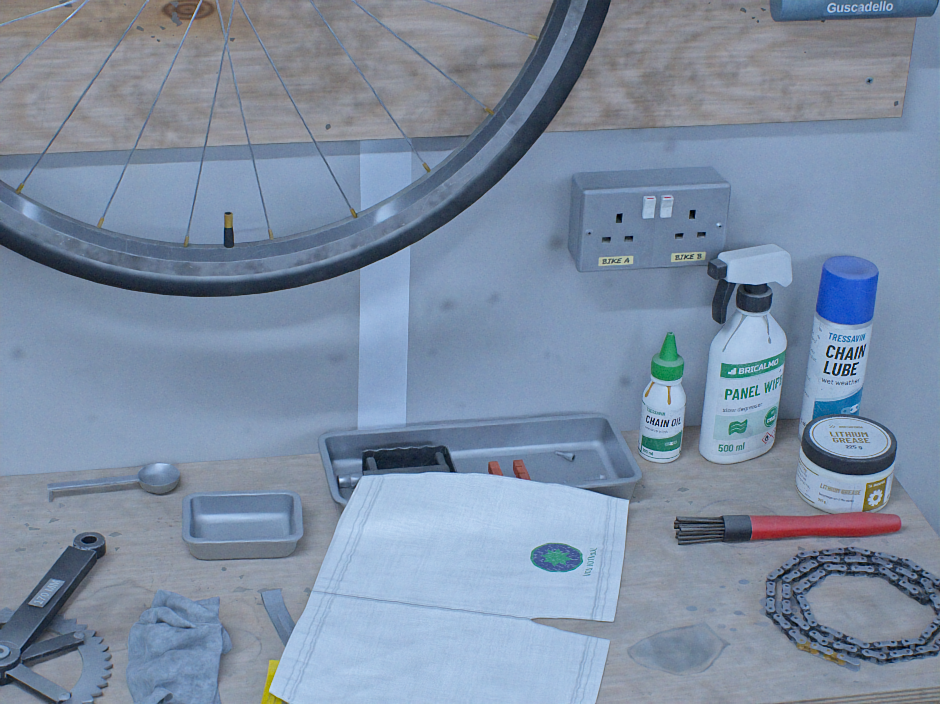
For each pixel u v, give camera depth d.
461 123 1.859
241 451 1.999
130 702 1.661
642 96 1.883
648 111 1.892
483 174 1.762
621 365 2.040
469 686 1.694
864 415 2.132
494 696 1.683
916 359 2.111
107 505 1.917
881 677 1.731
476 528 1.897
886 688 1.718
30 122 1.775
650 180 1.916
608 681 1.711
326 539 1.882
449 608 1.789
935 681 1.729
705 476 2.006
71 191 1.831
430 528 1.893
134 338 1.915
